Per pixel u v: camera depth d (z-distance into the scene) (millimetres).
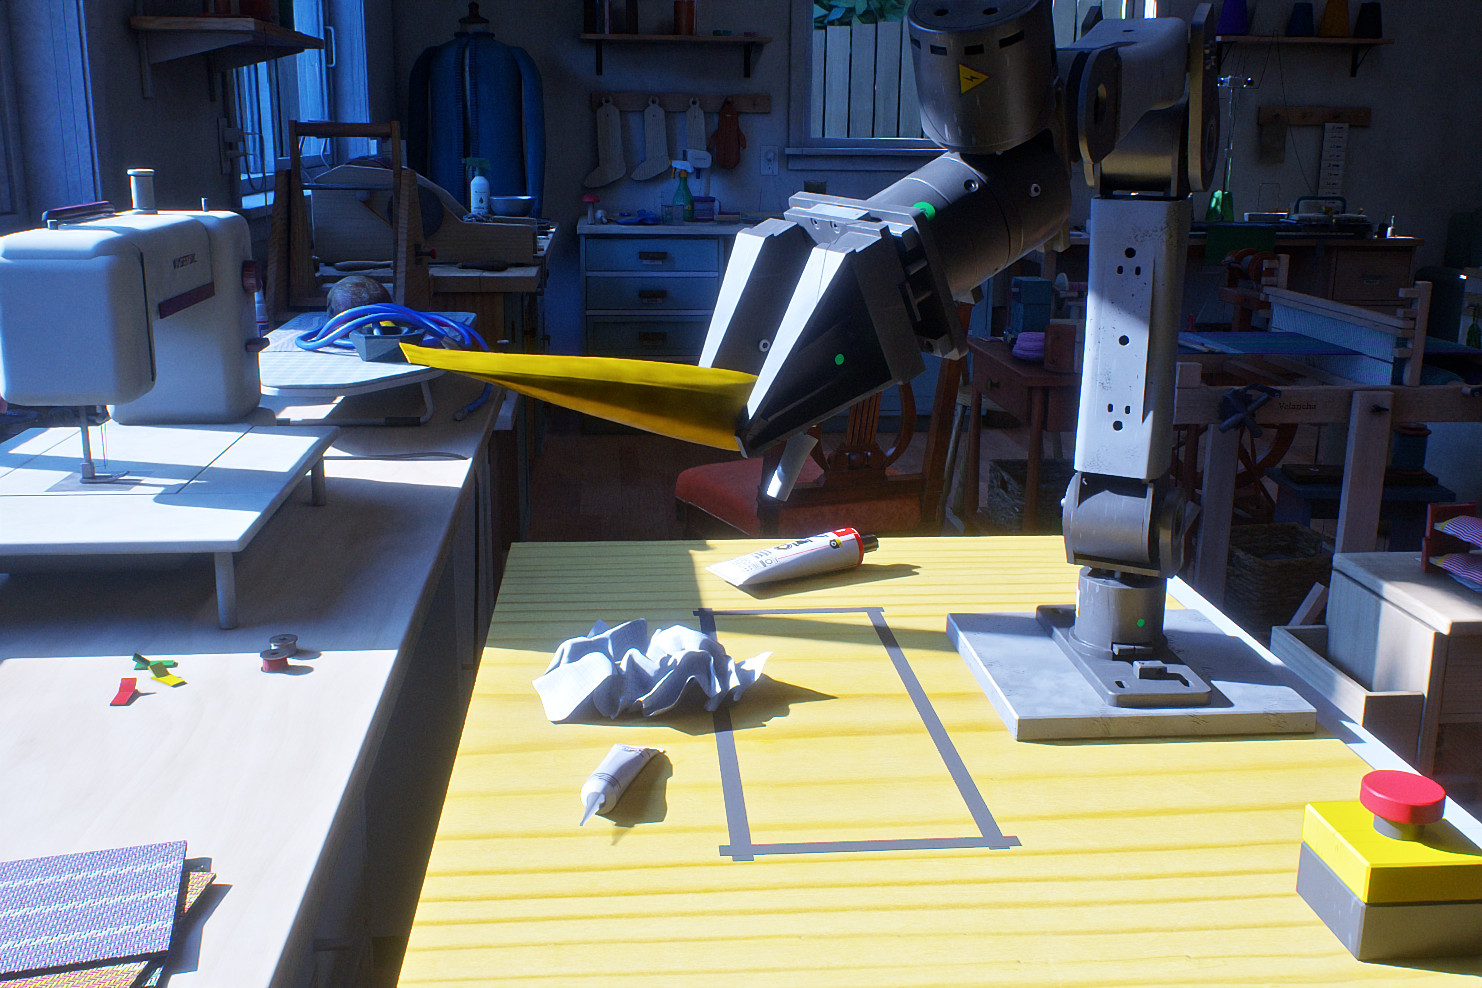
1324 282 5573
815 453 2595
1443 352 2452
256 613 1144
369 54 4805
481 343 2083
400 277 2734
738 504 2705
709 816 859
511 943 724
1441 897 712
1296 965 713
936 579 1316
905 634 1172
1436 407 2331
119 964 657
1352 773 928
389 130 2824
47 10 2165
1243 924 750
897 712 1016
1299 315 2655
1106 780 914
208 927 699
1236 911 762
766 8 5572
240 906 718
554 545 1407
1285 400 2303
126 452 1347
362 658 1051
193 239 1372
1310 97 5864
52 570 1210
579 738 966
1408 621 1778
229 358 1462
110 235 1184
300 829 797
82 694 979
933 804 878
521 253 3404
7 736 911
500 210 4742
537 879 785
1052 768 930
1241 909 764
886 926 744
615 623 1189
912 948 724
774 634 1168
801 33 5597
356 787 871
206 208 1491
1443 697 1747
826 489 2642
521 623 1187
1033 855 818
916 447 5206
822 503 2671
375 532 1373
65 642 1076
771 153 5670
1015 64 618
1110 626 1041
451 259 3391
